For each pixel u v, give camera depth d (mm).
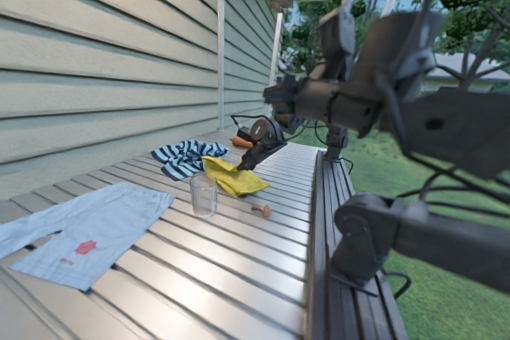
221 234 372
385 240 200
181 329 222
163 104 862
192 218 410
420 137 151
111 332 214
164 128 919
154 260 317
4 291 244
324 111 222
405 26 147
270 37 2229
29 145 471
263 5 1765
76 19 499
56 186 489
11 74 420
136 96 725
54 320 229
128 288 261
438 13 139
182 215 416
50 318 230
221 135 1156
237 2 1291
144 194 477
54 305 234
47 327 214
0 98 410
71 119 546
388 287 257
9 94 421
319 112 229
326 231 354
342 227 229
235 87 1593
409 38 139
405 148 163
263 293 270
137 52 692
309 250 353
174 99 926
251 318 239
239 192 497
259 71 2121
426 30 145
